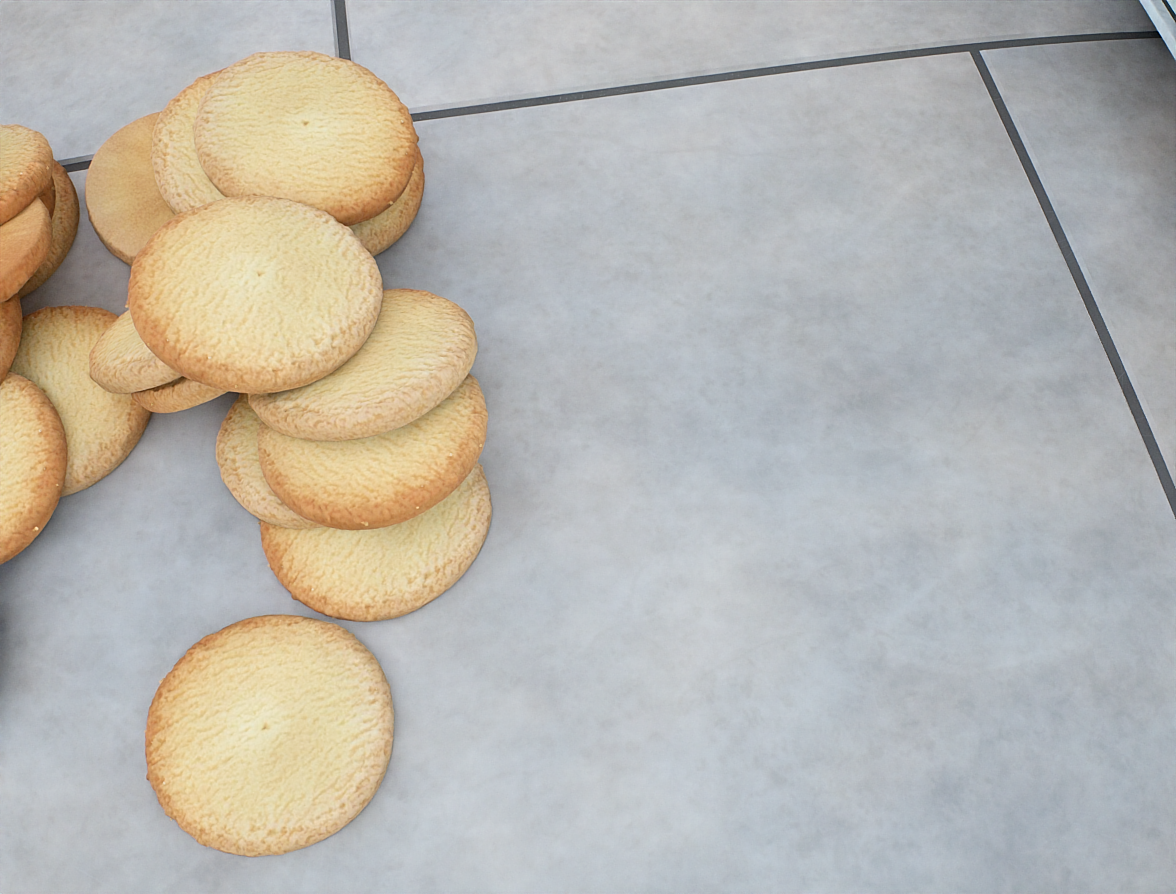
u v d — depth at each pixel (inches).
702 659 12.51
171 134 13.57
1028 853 11.59
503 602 12.77
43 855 11.40
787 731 12.16
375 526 11.67
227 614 12.67
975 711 12.28
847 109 16.21
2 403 12.86
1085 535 13.24
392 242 14.41
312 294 12.03
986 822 11.74
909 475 13.57
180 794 11.41
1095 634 12.69
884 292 14.77
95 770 11.85
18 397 12.91
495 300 14.64
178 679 11.97
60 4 17.13
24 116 16.03
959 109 16.24
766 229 15.22
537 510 13.30
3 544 12.37
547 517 13.26
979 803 11.83
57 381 13.53
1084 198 15.54
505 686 12.34
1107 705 12.32
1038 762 12.03
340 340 11.89
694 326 14.50
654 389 14.07
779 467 13.59
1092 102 16.38
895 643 12.62
